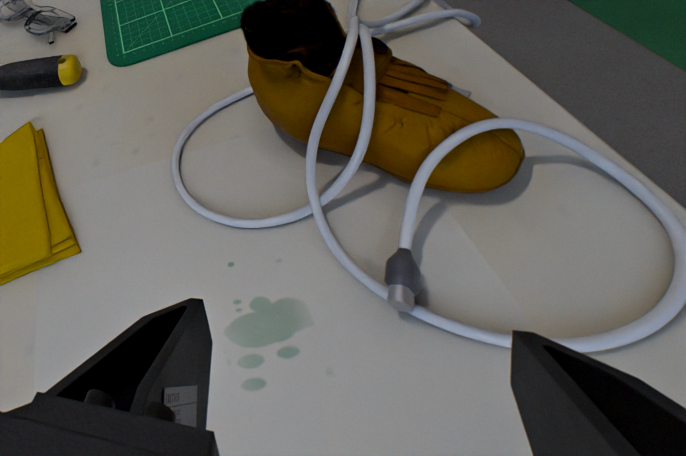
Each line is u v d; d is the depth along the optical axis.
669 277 0.199
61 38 0.529
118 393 0.100
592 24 1.091
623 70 0.991
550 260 0.218
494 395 0.194
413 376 0.208
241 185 0.309
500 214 0.239
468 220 0.243
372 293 0.237
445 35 0.330
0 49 0.566
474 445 0.186
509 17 1.191
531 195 0.240
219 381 0.235
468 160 0.239
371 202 0.268
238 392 0.229
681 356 0.182
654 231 0.211
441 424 0.194
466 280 0.225
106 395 0.058
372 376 0.214
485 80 0.294
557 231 0.225
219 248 0.284
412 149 0.250
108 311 0.283
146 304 0.277
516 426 0.186
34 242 0.329
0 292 0.322
